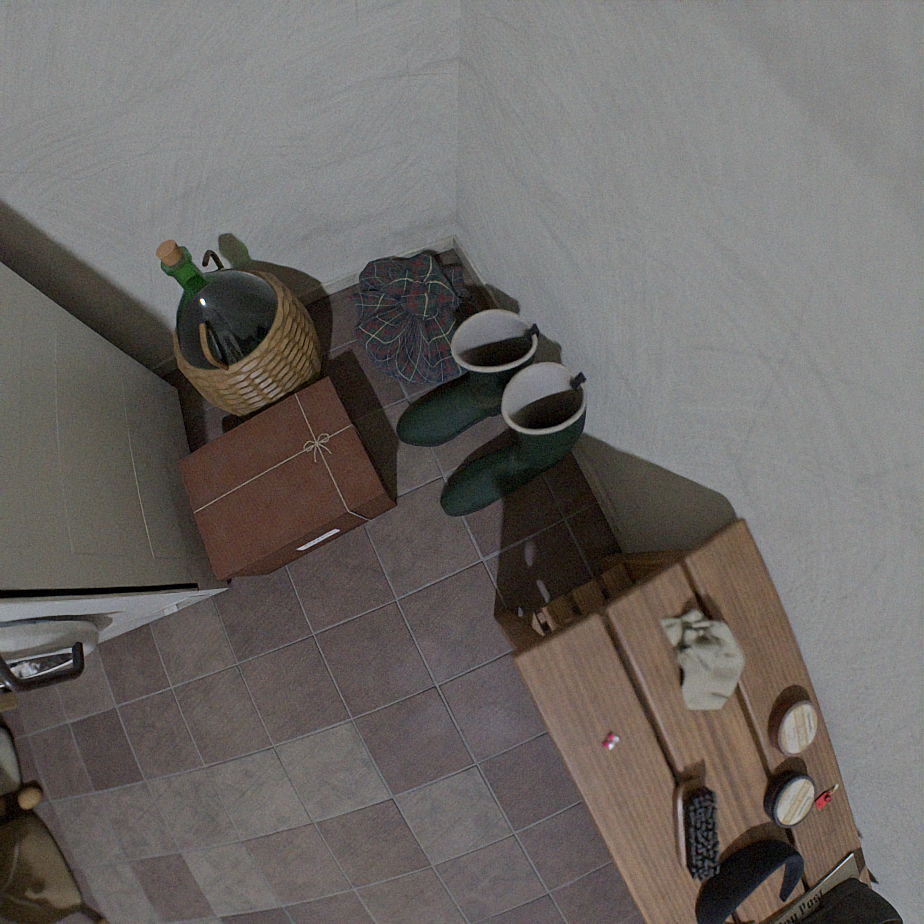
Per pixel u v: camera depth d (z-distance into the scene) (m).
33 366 0.436
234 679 0.763
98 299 0.646
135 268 0.641
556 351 0.790
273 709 0.751
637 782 0.347
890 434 0.234
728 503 0.474
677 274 0.402
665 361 0.492
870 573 0.284
